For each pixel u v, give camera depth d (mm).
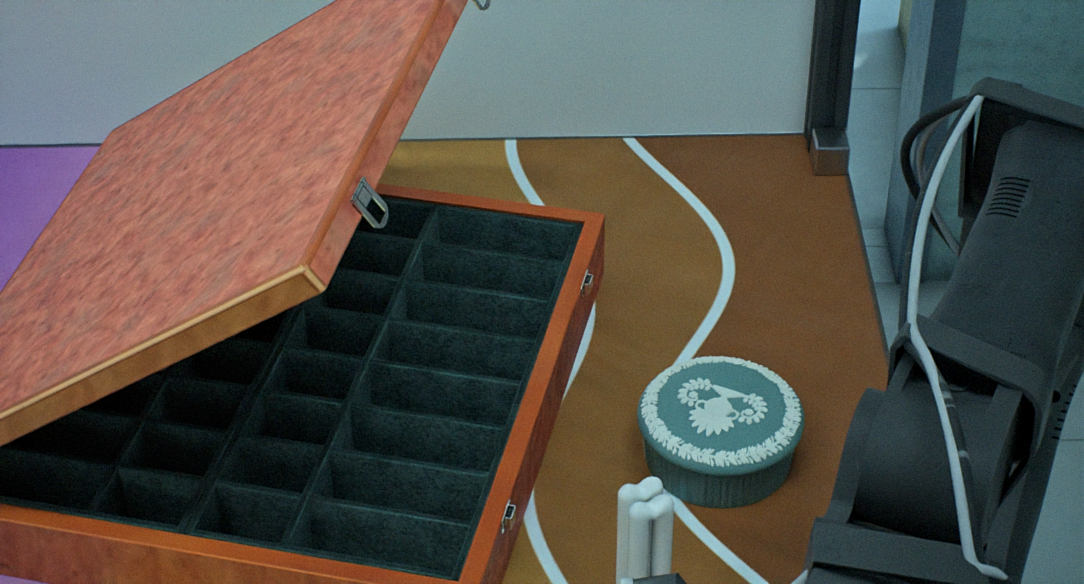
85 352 1140
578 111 1593
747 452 1261
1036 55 2536
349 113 1165
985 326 811
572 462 1321
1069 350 965
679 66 1566
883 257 2817
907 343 788
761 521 1277
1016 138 913
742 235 1506
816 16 1526
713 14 1536
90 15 1530
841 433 1339
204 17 1532
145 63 1559
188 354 1083
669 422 1281
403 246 1424
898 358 815
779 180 1559
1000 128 936
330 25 1334
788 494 1296
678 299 1449
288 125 1223
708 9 1533
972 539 726
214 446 1279
